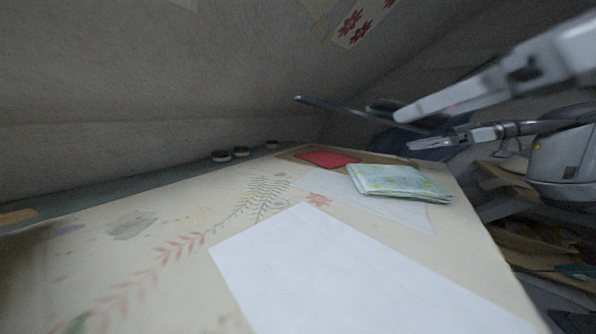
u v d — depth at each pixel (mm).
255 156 628
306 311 147
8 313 141
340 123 1217
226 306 150
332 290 164
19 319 137
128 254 200
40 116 274
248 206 303
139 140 415
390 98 943
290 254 204
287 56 394
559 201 336
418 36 598
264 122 742
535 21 565
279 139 927
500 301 158
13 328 132
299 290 164
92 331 131
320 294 161
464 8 541
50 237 223
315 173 465
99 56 226
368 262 196
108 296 156
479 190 981
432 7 456
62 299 152
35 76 216
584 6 507
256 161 561
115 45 221
